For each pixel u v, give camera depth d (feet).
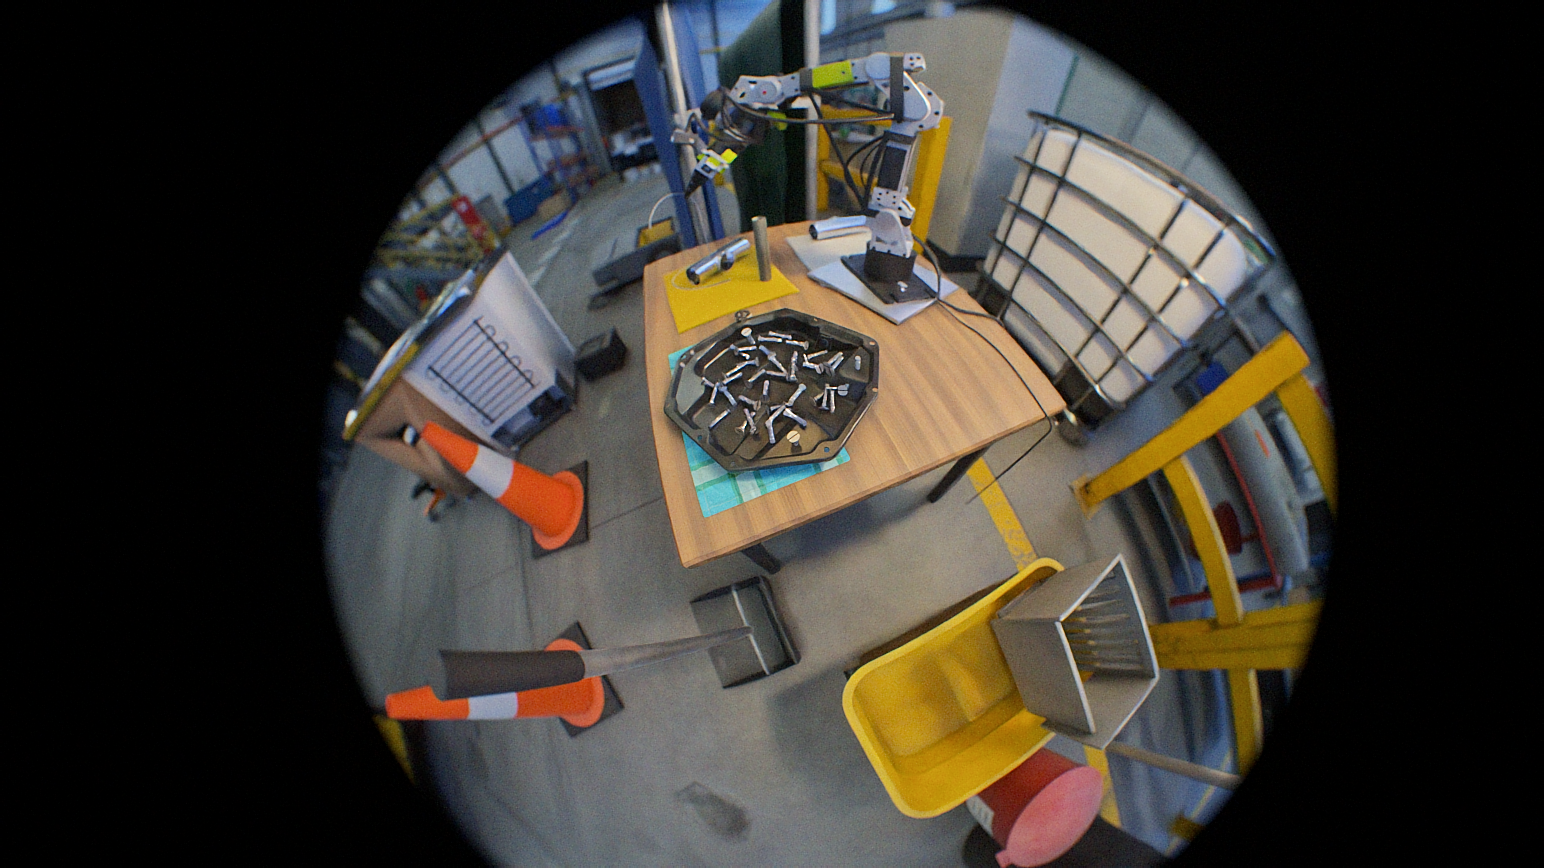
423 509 2.994
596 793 1.790
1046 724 1.374
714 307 1.730
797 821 1.969
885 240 1.496
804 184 2.598
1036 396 1.528
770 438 1.231
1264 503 1.165
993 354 1.639
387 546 2.445
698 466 1.296
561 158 10.374
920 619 2.933
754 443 1.304
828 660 2.766
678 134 0.800
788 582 3.064
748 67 1.247
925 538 3.268
